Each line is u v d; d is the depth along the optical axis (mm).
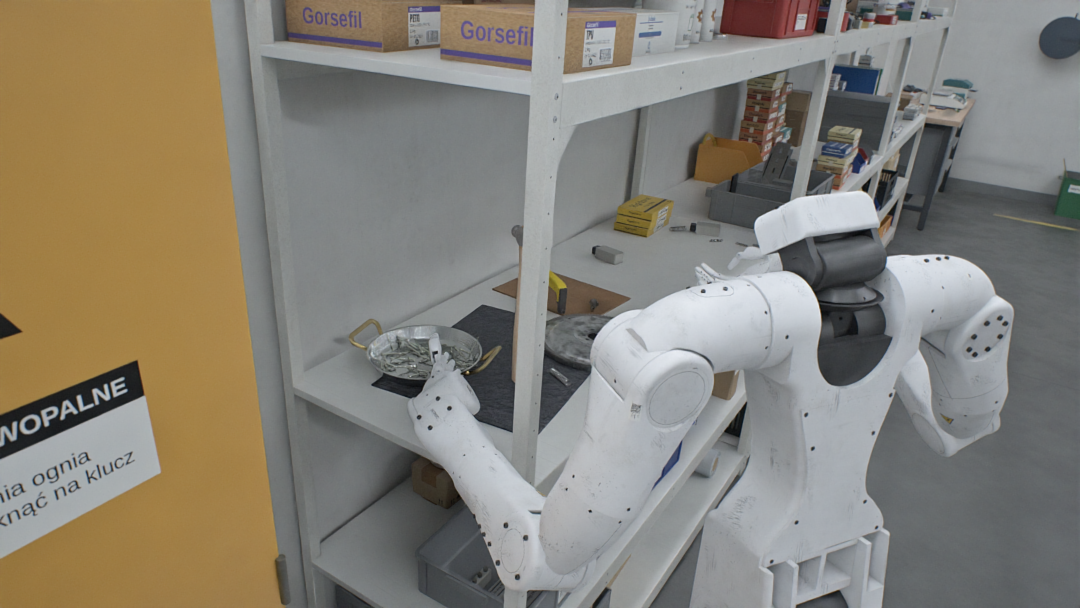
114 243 577
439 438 1038
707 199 2803
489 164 1876
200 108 607
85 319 574
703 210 2667
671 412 735
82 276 563
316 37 1187
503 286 1933
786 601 870
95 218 559
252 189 1292
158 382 645
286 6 1198
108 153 553
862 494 882
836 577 925
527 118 1963
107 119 545
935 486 2753
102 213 562
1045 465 2905
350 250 1541
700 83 1312
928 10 4568
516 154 1967
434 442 1040
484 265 1987
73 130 527
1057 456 2966
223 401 712
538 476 1221
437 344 1274
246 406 739
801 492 843
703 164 3024
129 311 604
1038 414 3262
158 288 620
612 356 751
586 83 970
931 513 2608
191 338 662
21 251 520
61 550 610
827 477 846
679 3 1396
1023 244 5512
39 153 512
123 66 544
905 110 4867
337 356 1560
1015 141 6595
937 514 2605
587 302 1865
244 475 762
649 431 727
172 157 598
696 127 3043
